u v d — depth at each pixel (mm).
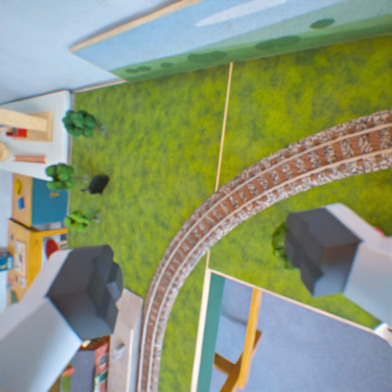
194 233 496
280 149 393
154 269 573
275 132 397
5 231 2151
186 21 331
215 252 472
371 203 324
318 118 358
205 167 480
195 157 493
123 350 595
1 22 431
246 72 422
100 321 51
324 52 350
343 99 339
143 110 579
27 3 369
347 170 336
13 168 1082
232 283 1383
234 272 449
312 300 371
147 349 594
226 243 457
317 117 359
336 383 1084
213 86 463
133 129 602
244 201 430
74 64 592
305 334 1157
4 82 811
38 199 1974
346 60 335
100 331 53
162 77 540
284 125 388
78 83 738
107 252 59
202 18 320
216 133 462
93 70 619
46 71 662
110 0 343
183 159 511
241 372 966
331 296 355
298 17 297
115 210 655
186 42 386
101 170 688
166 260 545
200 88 481
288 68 381
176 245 521
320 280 53
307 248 55
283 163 388
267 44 365
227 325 1410
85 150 735
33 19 412
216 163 465
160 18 330
